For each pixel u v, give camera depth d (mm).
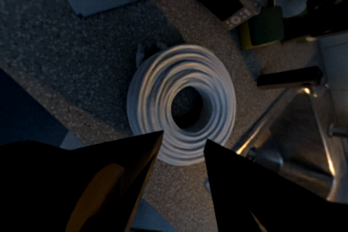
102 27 187
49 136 899
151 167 77
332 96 473
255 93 320
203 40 253
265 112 340
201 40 251
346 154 564
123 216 53
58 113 176
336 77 433
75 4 171
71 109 181
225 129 216
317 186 567
